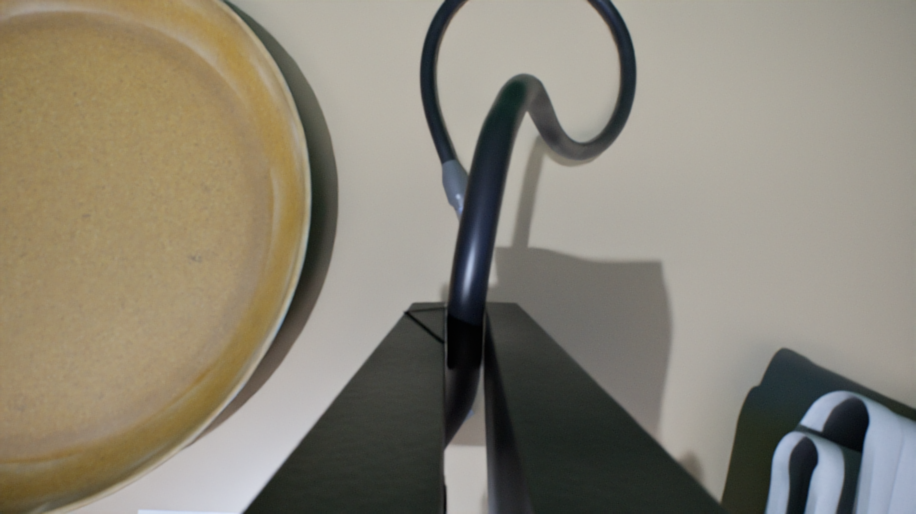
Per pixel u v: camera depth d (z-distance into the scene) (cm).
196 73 28.9
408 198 28.6
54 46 28.9
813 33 30.9
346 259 28.0
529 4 30.8
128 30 29.2
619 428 6.8
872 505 19.2
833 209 29.1
